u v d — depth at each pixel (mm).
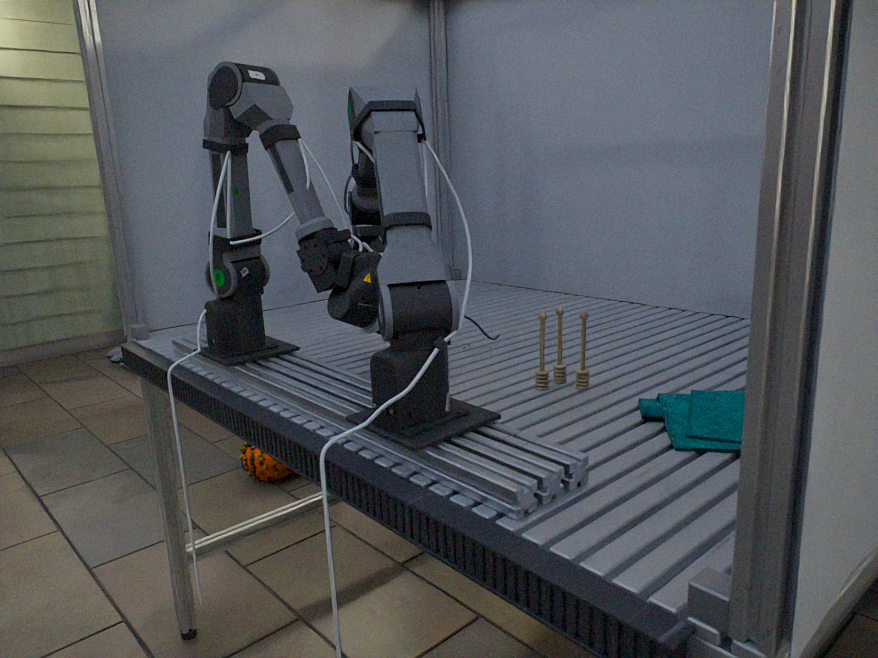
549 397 912
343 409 811
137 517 2104
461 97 1773
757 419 400
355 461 744
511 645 1474
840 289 374
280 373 987
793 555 419
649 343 1159
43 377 3673
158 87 1353
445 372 738
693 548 547
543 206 1634
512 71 1630
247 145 1019
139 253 1380
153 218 1386
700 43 1273
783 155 363
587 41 1454
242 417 920
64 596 1717
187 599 1521
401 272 722
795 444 390
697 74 1288
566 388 945
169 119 1375
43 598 1713
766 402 399
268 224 1554
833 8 332
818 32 338
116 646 1525
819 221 362
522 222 1700
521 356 1112
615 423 812
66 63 3906
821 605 449
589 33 1447
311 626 1570
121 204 1308
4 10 3670
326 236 944
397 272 721
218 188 957
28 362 3997
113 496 2251
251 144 1500
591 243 1548
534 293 1651
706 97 1282
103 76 1253
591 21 1438
